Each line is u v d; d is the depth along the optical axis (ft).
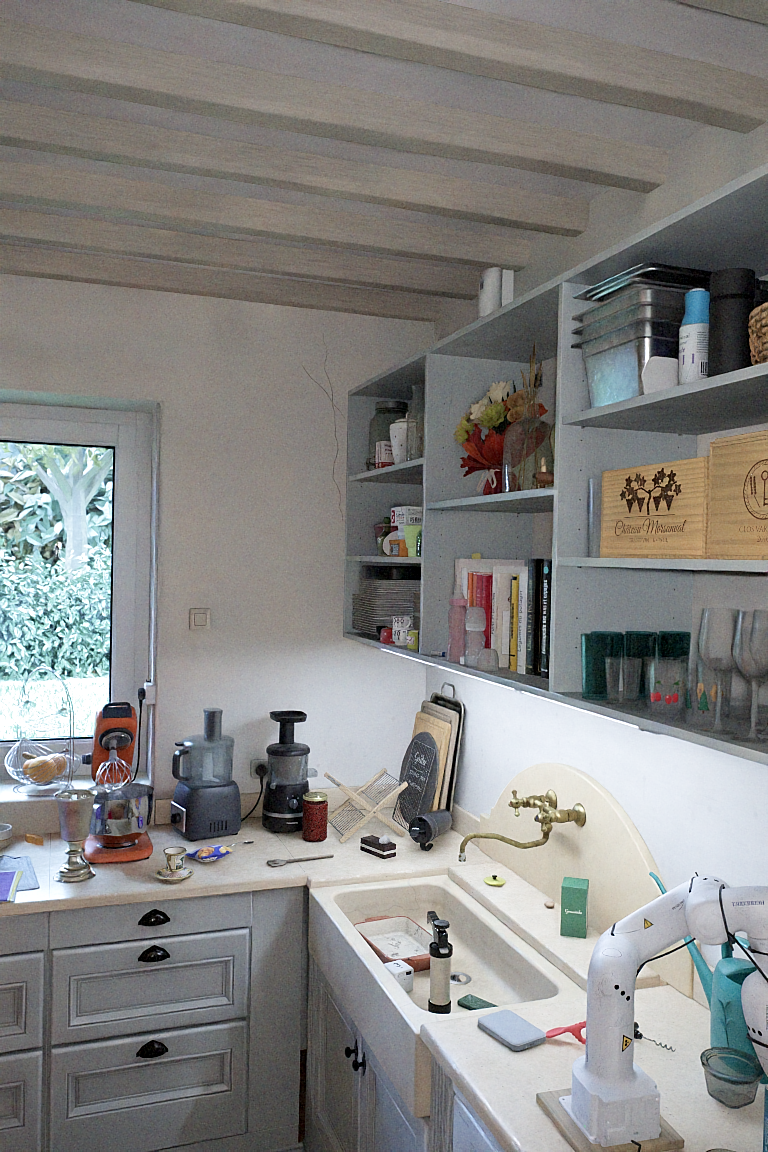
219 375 10.969
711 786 6.711
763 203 5.012
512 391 9.158
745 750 4.707
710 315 5.132
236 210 8.440
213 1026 8.996
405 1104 6.754
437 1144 6.225
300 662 11.383
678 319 5.815
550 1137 5.107
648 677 6.803
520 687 6.991
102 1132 8.655
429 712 11.353
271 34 5.805
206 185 8.211
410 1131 6.787
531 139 6.899
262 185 7.615
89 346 10.475
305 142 7.312
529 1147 5.016
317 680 11.460
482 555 9.093
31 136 6.835
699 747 6.842
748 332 5.034
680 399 5.398
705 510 5.078
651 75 5.886
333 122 6.453
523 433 8.074
